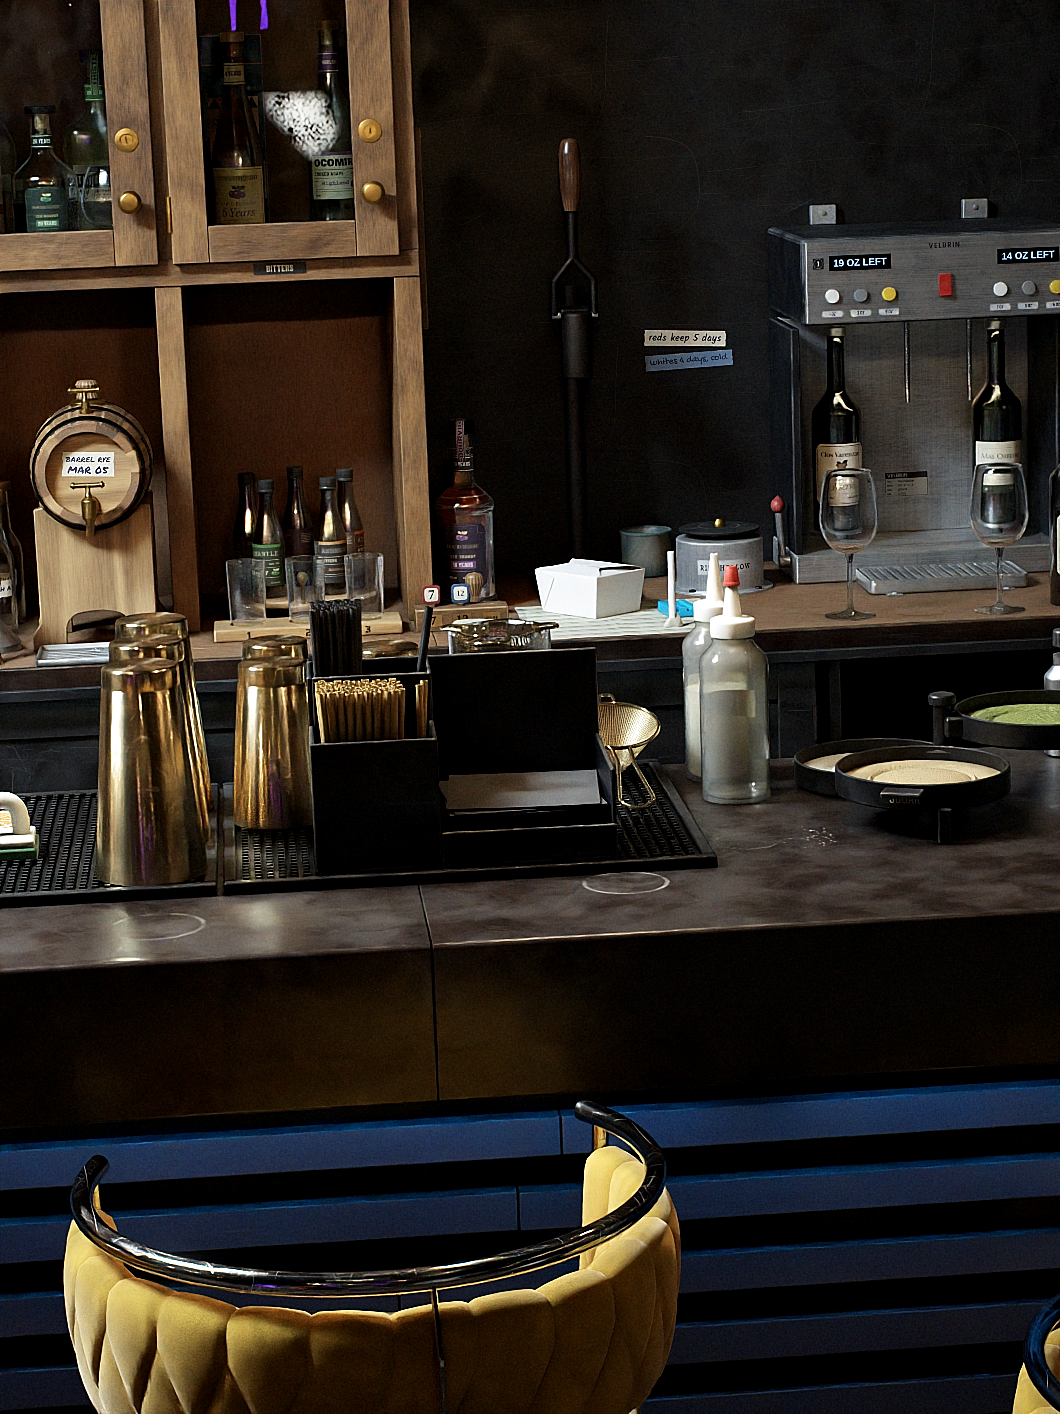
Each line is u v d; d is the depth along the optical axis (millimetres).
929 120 5149
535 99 5089
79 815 2926
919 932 2522
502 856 2674
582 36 5076
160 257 4711
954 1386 2788
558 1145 2715
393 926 2544
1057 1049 2551
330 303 5078
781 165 5143
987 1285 2793
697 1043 2524
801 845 2747
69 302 5042
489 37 5064
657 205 5138
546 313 5155
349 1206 2709
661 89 5103
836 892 2596
